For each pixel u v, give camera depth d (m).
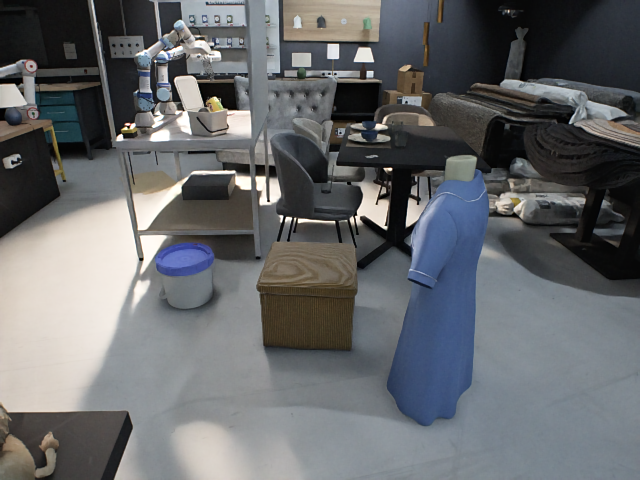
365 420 1.538
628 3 3.596
